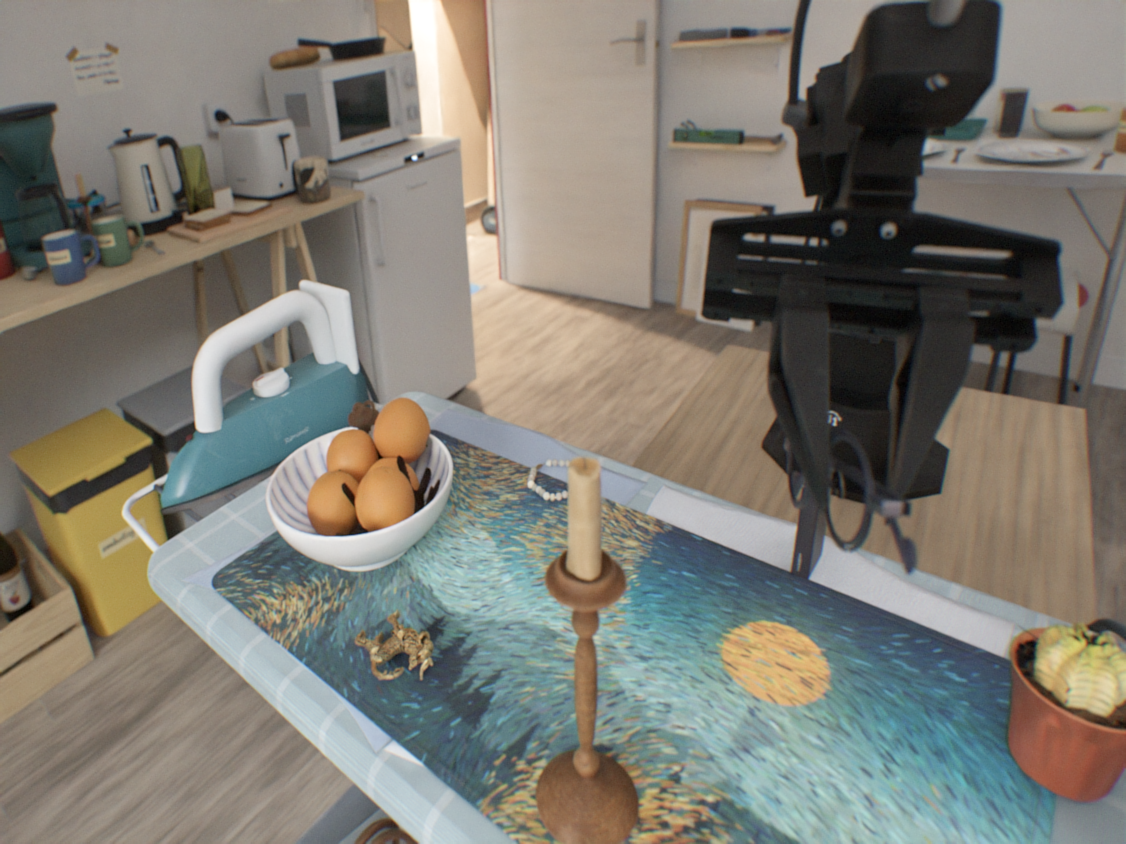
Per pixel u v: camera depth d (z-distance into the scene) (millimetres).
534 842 393
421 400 859
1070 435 890
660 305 3413
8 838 1444
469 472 713
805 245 356
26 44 1998
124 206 1991
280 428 797
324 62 2503
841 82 393
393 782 438
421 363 2621
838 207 356
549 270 3680
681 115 3107
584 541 338
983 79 267
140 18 2214
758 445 952
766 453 934
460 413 820
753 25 2795
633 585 554
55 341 2205
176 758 1565
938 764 403
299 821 1408
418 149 2432
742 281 354
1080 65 2194
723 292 378
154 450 2012
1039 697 367
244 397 816
